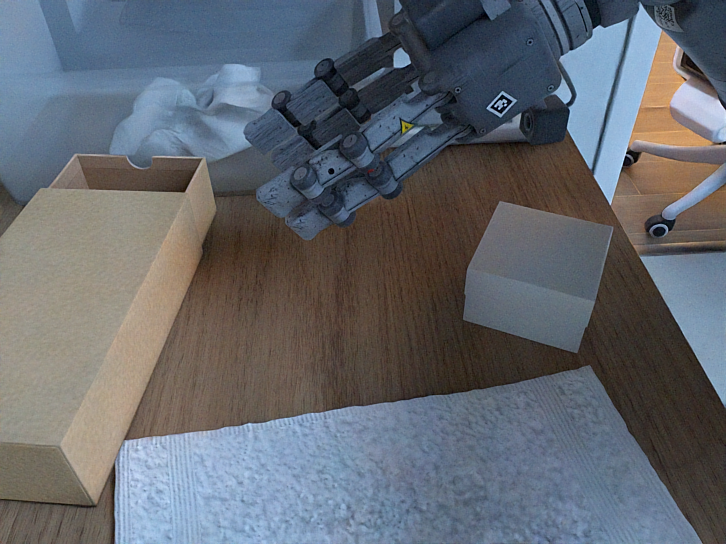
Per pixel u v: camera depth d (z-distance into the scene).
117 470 0.370
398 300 0.473
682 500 0.352
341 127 0.419
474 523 0.342
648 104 2.519
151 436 0.391
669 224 1.877
